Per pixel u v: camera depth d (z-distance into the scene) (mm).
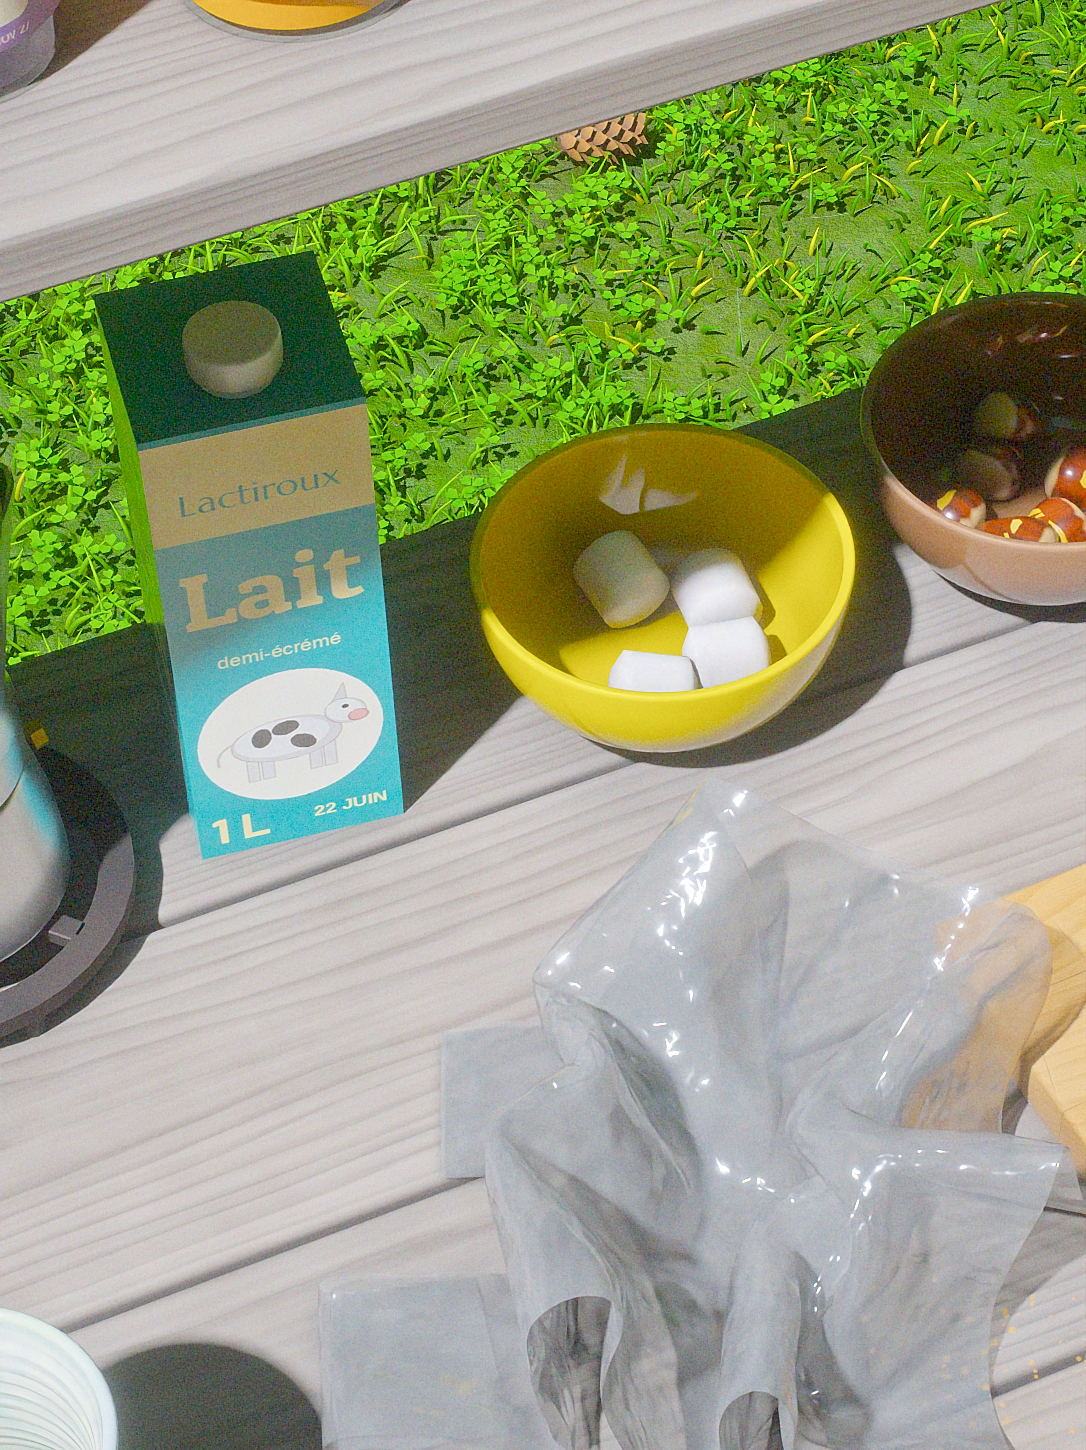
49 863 1188
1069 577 1254
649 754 1272
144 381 1111
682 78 967
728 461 1290
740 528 1300
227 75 952
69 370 2553
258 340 1097
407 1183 1148
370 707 1207
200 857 1241
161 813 1255
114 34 966
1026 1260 1121
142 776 1267
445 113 942
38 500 2472
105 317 1131
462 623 1312
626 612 1279
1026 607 1309
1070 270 2574
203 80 951
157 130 938
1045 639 1298
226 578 1144
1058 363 1344
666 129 2716
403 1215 1139
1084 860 1228
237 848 1241
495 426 2502
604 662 1283
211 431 1096
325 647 1180
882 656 1295
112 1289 1124
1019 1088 1163
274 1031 1190
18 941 1187
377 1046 1184
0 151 934
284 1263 1129
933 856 1232
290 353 1117
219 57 958
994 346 1340
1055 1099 1138
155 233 930
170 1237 1136
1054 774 1255
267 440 1105
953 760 1260
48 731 1282
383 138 939
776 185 2662
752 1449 1079
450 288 2587
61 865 1199
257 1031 1190
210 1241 1135
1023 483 1338
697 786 1256
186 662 1167
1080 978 1170
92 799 1236
